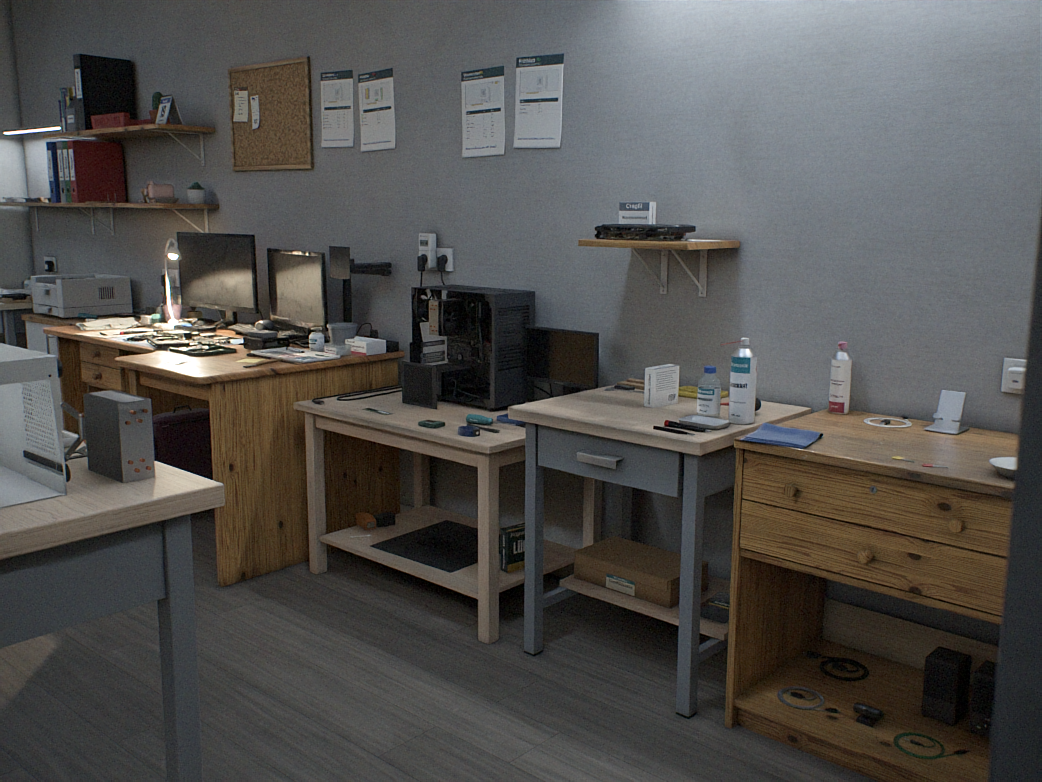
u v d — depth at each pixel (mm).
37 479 1459
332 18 3974
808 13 2661
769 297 2840
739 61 2812
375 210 3949
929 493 2082
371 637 3009
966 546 2045
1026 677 222
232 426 3353
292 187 4298
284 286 4122
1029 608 220
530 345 3323
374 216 3958
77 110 4930
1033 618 219
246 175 4518
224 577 3404
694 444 2372
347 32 3924
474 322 3530
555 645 2961
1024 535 218
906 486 2113
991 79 2382
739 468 2380
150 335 4156
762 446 2317
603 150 3166
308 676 2758
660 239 2760
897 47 2518
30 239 6144
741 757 2367
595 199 3211
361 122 3937
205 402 4429
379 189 3917
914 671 2648
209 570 3560
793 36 2696
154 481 1477
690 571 2476
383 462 3876
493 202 3515
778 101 2748
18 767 2317
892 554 2153
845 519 2215
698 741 2435
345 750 2385
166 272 4442
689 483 2444
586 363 3171
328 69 4032
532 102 3336
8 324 5255
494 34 3412
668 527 3182
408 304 3889
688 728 2495
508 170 3448
